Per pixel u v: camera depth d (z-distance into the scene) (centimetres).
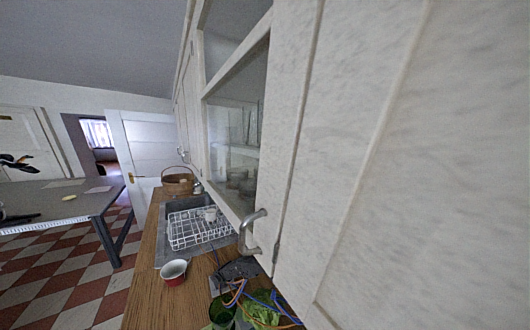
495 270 5.4
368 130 8.1
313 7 9.8
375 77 7.5
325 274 12.6
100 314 95.7
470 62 5.4
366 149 8.3
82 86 173.9
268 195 17.7
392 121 7.6
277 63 13.4
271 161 16.2
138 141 148.4
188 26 40.0
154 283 56.2
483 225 5.5
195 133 56.8
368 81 7.8
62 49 96.5
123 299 104.9
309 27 10.2
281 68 13.0
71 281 116.1
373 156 8.5
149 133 150.7
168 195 138.4
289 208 14.7
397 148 7.5
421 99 6.6
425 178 6.7
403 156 7.4
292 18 11.3
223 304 42.6
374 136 7.9
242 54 18.4
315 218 12.0
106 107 191.1
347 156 9.2
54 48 95.7
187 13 36.0
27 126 160.7
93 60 109.8
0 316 92.8
